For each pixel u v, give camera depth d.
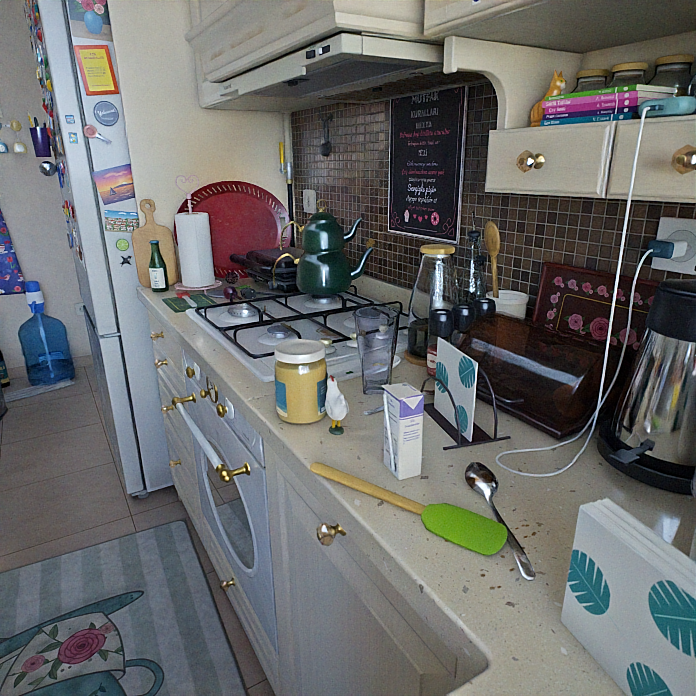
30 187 3.134
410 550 0.562
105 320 1.858
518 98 0.861
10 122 2.991
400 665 0.645
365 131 1.518
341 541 0.730
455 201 1.242
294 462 0.763
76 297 3.434
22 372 3.392
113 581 1.717
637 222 0.883
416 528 0.595
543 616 0.479
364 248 1.637
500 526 0.583
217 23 1.058
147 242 1.746
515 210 1.101
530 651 0.445
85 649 1.477
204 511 1.591
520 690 0.412
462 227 1.246
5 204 3.096
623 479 0.682
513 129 0.831
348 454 0.748
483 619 0.476
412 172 1.360
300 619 0.961
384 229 1.525
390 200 1.464
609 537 0.403
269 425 0.837
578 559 0.440
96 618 1.577
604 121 0.725
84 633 1.527
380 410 0.873
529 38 0.796
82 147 1.672
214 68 1.190
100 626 1.550
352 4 0.744
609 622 0.414
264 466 0.998
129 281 1.860
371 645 0.709
